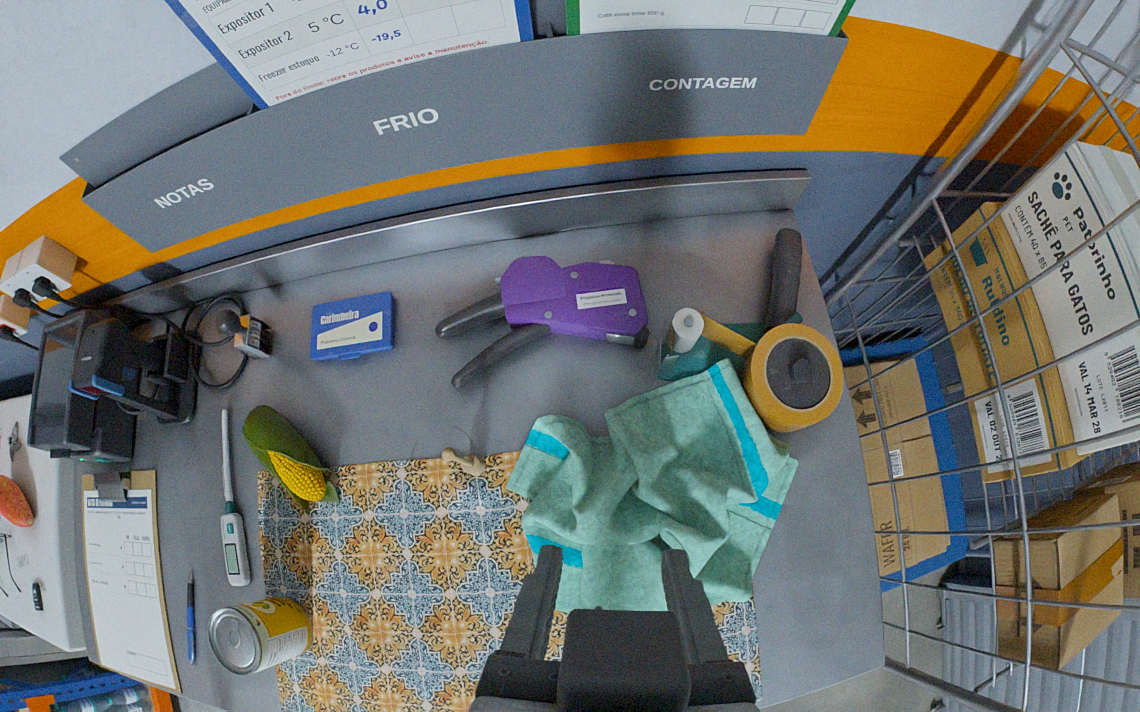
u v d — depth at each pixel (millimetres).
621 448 466
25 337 571
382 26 271
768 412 454
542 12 308
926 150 480
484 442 514
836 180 550
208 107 314
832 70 341
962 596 1027
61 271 401
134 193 347
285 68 282
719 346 527
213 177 369
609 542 432
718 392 502
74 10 168
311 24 250
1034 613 332
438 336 534
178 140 335
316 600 464
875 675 1083
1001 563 412
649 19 299
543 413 520
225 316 477
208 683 426
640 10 290
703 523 444
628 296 517
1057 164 297
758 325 532
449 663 439
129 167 338
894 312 1128
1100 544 302
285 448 468
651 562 434
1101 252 262
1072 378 323
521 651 146
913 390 1183
